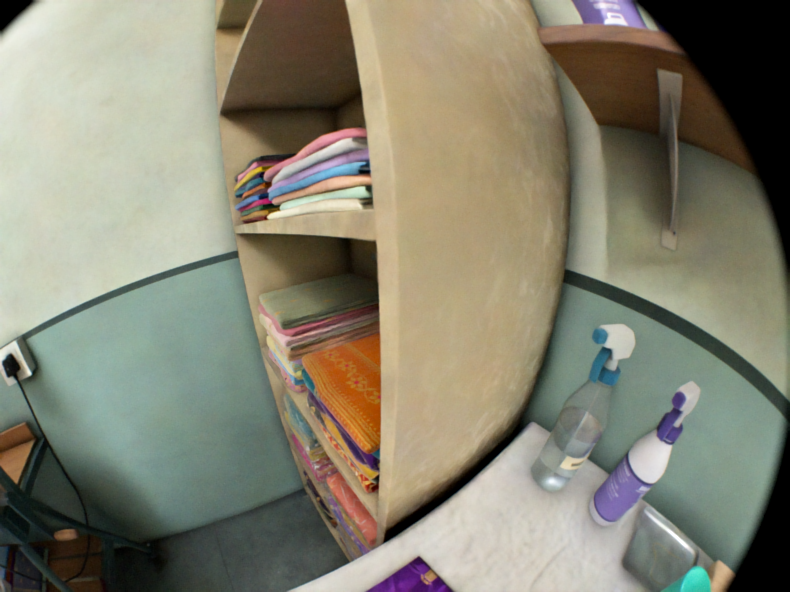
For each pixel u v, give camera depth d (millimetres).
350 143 140
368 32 66
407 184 112
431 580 194
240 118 454
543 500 243
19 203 259
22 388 376
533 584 155
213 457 858
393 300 142
